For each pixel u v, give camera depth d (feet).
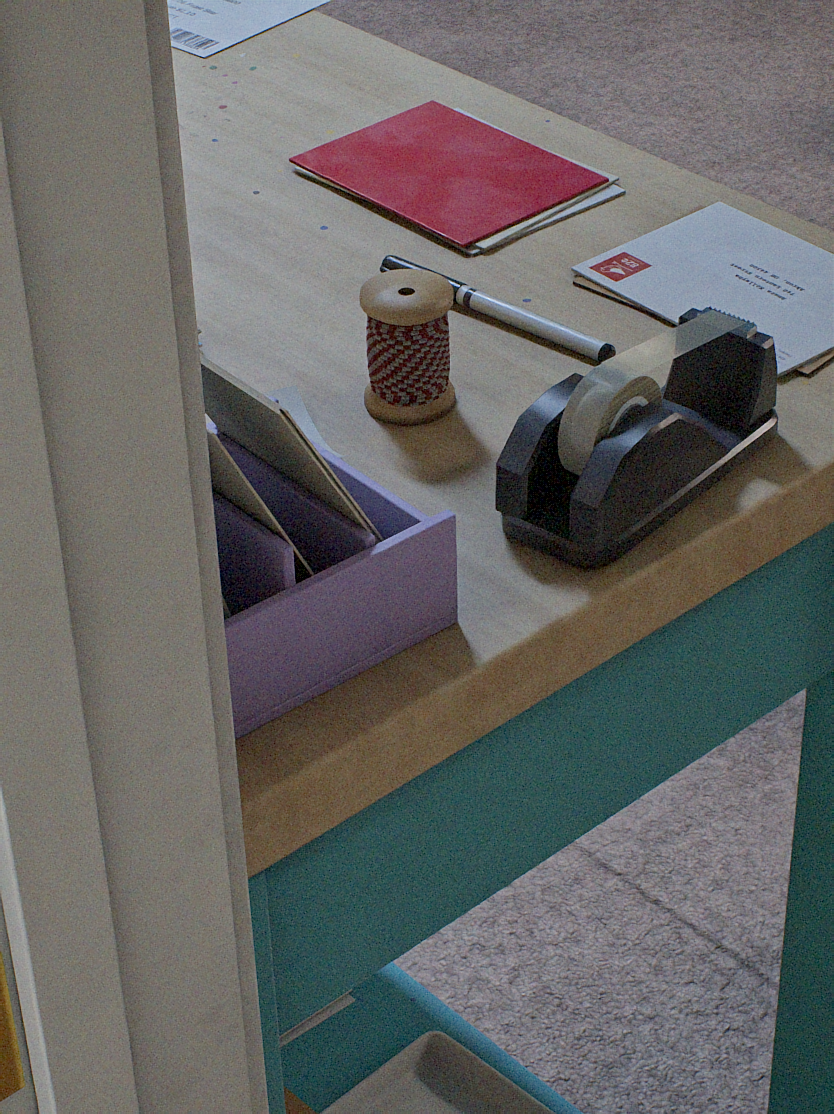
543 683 3.231
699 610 3.601
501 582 3.276
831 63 11.813
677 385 3.566
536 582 3.274
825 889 4.411
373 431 3.607
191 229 4.170
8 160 1.937
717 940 6.804
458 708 3.120
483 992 6.661
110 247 2.051
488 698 3.157
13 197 1.957
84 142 1.983
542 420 3.299
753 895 6.952
